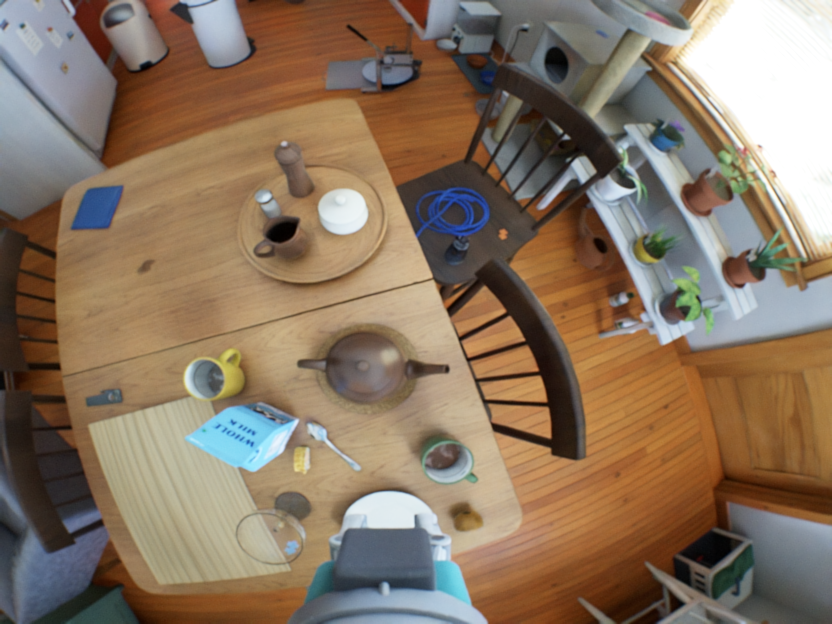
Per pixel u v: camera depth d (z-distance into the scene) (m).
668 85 1.009
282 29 2.010
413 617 0.069
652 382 1.430
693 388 1.425
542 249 1.584
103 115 1.530
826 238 0.658
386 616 0.068
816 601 0.434
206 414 0.610
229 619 0.989
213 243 0.718
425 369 0.566
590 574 1.144
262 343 0.665
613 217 1.203
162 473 0.564
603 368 1.439
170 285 0.685
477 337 1.451
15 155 1.061
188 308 0.674
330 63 1.855
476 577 1.143
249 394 0.635
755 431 1.100
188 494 0.557
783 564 0.715
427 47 1.985
